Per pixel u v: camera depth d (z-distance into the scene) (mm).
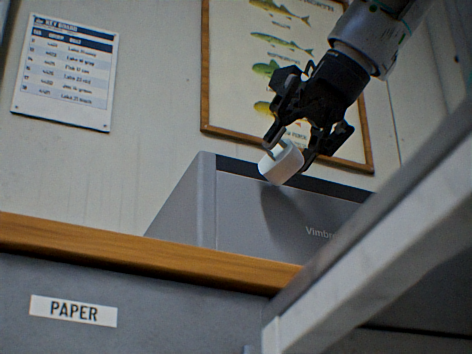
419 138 1858
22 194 1350
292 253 969
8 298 636
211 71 1668
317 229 1004
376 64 909
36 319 638
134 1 1680
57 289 658
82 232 680
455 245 328
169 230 1061
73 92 1487
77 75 1510
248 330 716
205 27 1710
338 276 405
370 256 369
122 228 1400
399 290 379
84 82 1509
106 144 1471
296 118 935
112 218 1401
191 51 1676
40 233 663
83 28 1574
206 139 1576
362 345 504
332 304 409
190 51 1675
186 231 976
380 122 1823
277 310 493
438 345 523
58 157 1414
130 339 664
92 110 1485
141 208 1436
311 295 441
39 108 1438
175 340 681
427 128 1890
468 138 291
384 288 376
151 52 1627
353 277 386
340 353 496
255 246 951
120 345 658
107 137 1479
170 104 1581
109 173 1443
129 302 680
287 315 477
